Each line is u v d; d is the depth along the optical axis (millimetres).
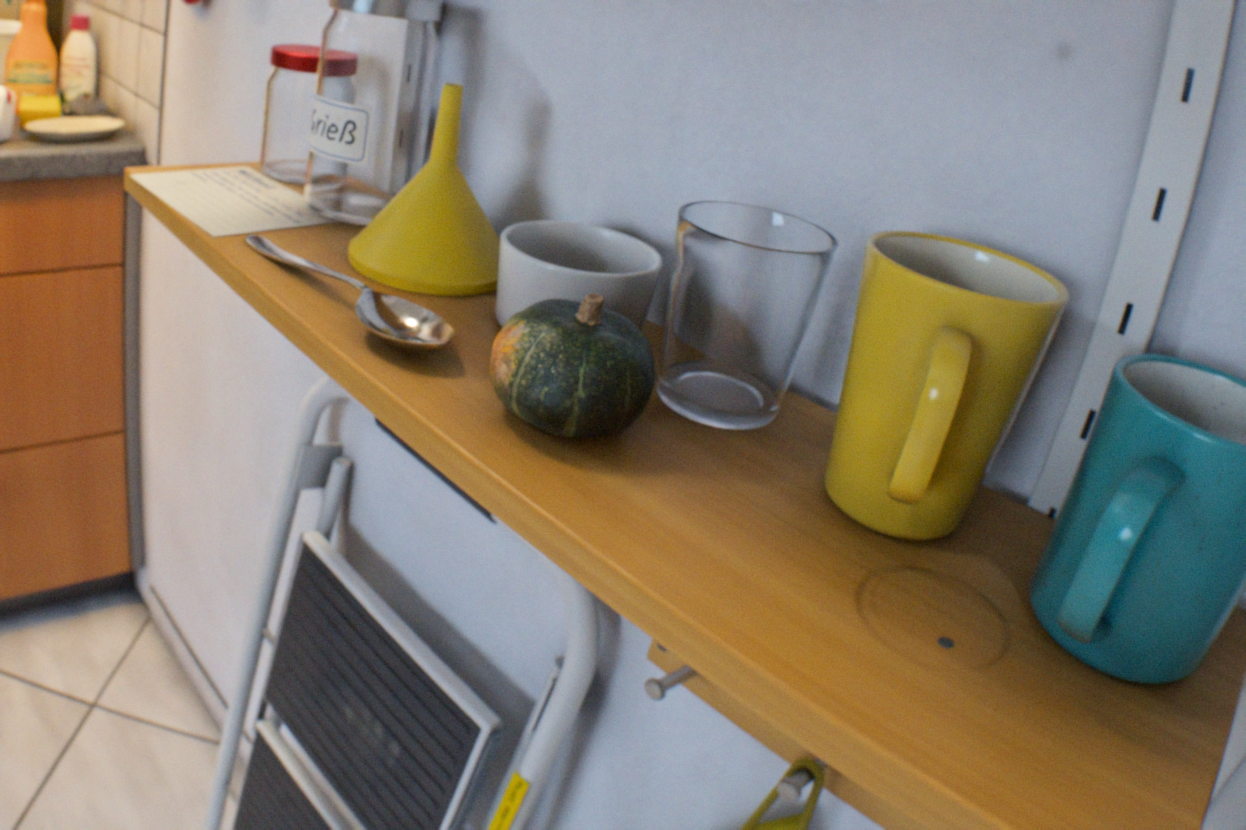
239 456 1045
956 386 261
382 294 470
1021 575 294
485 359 444
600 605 580
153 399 1292
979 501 348
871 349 317
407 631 686
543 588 626
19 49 1279
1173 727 204
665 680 466
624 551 302
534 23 606
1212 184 291
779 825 426
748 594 282
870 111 419
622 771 566
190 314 1137
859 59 422
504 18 629
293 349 909
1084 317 337
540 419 364
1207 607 212
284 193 673
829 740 224
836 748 222
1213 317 291
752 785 476
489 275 535
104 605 1432
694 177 508
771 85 464
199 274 1102
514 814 553
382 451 787
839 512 336
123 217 1248
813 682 239
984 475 310
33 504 1261
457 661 717
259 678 1073
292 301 481
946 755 206
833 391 441
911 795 201
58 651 1296
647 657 526
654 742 542
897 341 305
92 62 1364
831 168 439
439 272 521
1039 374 354
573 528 313
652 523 320
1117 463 240
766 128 468
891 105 410
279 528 827
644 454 370
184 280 1146
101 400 1296
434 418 380
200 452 1151
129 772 1093
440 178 542
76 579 1340
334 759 717
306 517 916
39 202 1161
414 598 762
